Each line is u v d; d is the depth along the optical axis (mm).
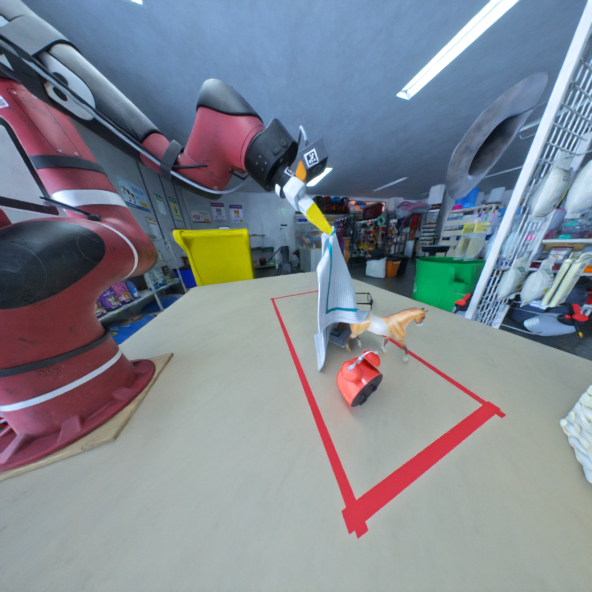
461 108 2173
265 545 158
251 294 939
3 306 187
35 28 179
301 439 241
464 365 357
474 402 279
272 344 468
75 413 259
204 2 1098
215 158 273
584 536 153
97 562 154
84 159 318
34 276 198
